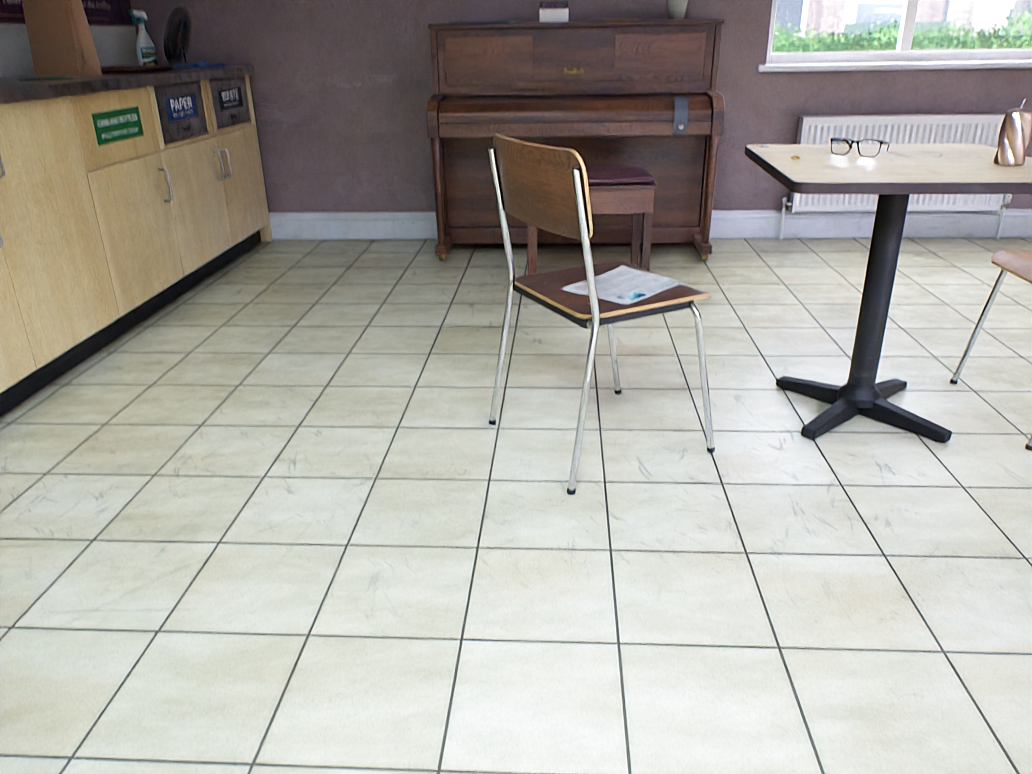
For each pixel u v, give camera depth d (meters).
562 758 1.270
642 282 2.127
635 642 1.510
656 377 2.677
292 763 1.270
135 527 1.897
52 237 2.623
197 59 4.277
